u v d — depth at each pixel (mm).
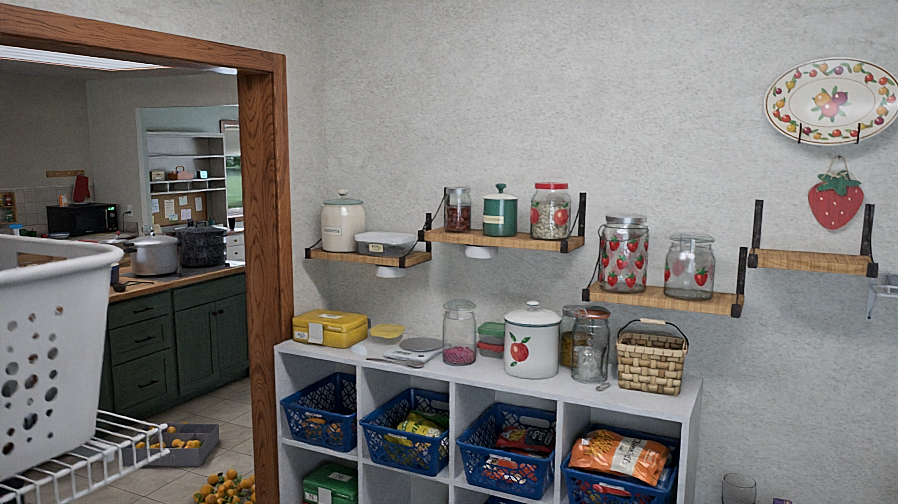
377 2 2106
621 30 1805
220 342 4952
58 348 952
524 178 1983
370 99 2168
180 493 3574
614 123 1848
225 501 3417
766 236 1726
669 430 1899
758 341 1771
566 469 1670
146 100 6582
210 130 8483
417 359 1935
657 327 1879
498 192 1924
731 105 1716
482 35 1974
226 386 5133
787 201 1693
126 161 6827
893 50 1553
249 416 4579
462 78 2021
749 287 1761
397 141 2148
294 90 2096
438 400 2170
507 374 1855
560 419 1717
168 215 7985
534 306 1842
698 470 1889
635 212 1859
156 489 3613
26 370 914
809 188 1668
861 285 1650
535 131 1948
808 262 1540
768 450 1800
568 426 1773
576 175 1915
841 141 1579
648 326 1890
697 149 1766
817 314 1701
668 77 1771
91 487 985
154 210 7800
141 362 4336
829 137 1594
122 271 4829
